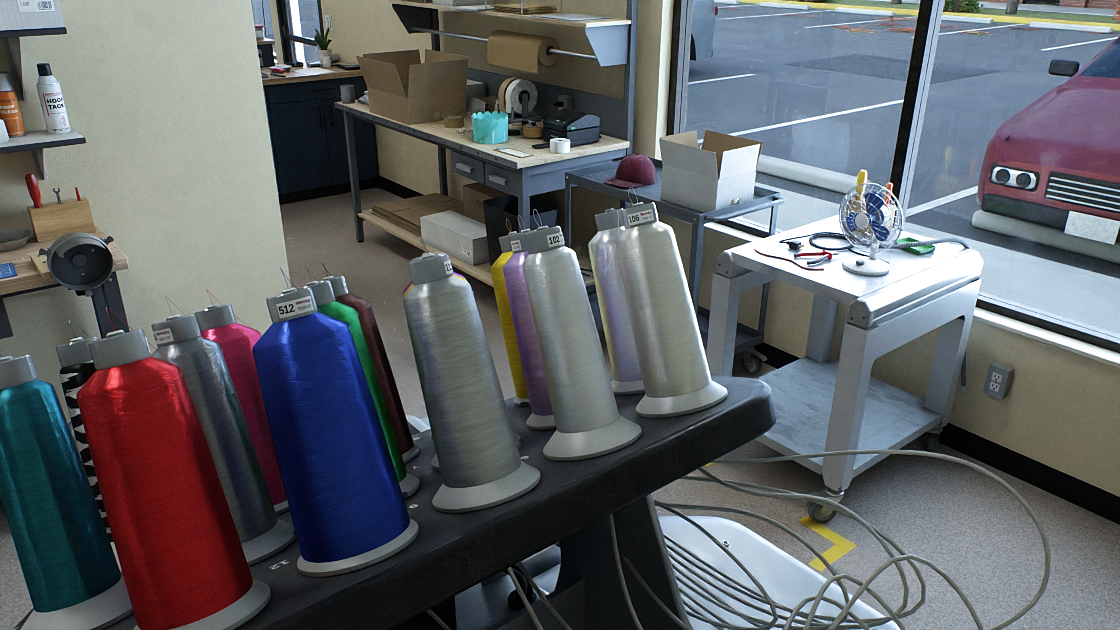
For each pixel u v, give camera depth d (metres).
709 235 4.020
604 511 0.501
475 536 0.451
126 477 0.385
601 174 3.934
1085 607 2.514
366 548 0.440
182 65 2.961
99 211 2.946
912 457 3.236
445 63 4.483
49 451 0.441
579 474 0.508
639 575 0.585
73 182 2.865
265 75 5.830
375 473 0.447
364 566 0.437
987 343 3.074
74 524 0.445
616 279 0.675
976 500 2.990
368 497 0.442
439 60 4.823
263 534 0.498
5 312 2.536
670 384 0.591
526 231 0.638
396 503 0.458
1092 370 2.812
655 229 0.584
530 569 0.810
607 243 0.673
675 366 0.588
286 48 7.494
